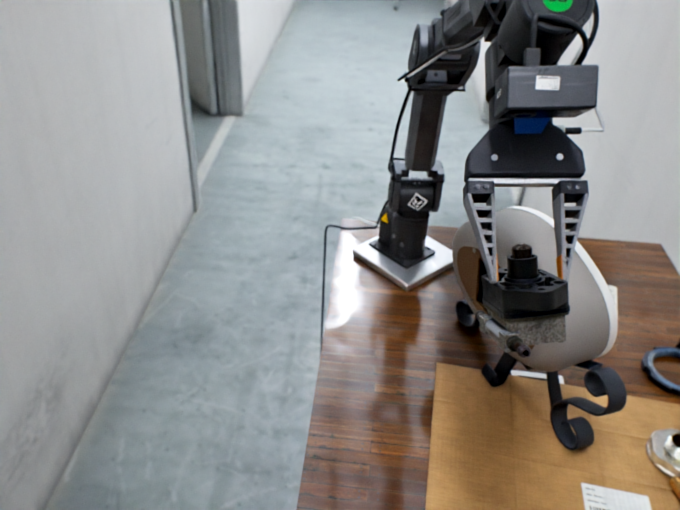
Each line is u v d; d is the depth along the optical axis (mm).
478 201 566
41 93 1517
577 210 540
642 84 1723
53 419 1701
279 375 2118
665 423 872
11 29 1381
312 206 3034
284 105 4055
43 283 1586
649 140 1652
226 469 1816
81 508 1710
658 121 1613
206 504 1726
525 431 850
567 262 533
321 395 893
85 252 1810
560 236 539
